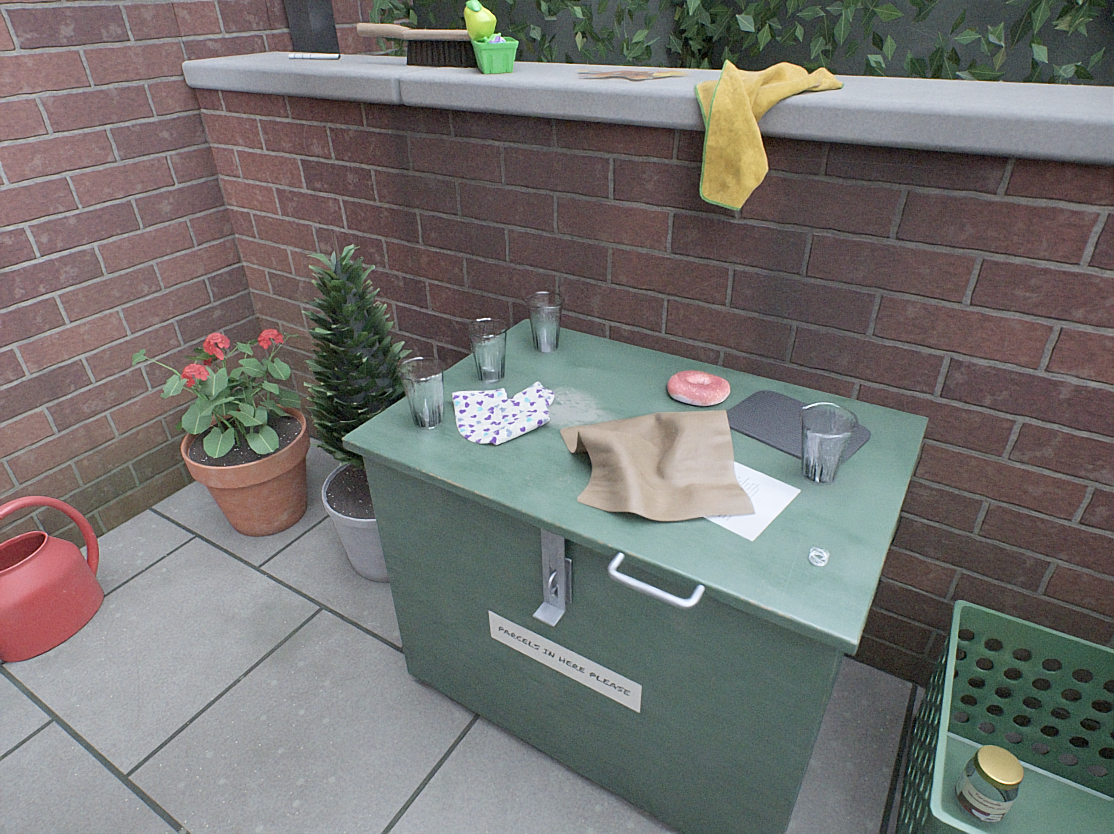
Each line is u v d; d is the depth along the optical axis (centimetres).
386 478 104.2
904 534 118.3
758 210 105.7
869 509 86.0
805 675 77.3
